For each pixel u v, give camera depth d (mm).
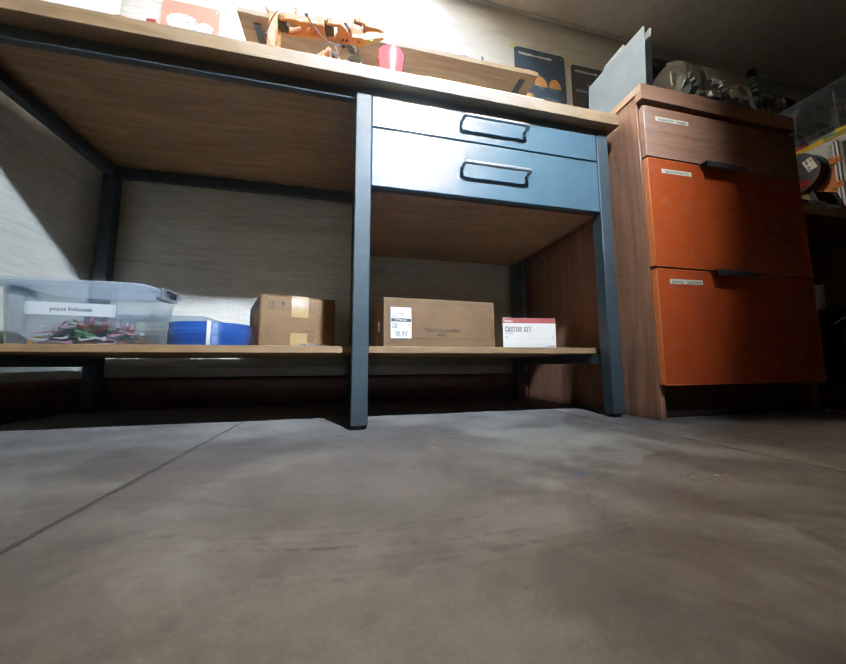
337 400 1377
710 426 818
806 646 180
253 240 1382
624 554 269
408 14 1665
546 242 1272
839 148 1598
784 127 1123
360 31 1060
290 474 473
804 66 2176
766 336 1005
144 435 752
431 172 915
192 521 331
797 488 408
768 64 2159
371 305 1466
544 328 1122
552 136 1022
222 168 1259
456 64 1427
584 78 1878
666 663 170
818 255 1518
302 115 996
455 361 1528
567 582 234
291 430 800
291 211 1430
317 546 283
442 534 302
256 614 206
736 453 569
